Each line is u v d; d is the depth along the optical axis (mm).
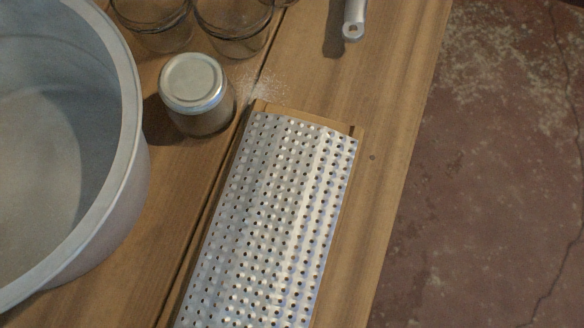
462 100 1350
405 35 485
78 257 323
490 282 1177
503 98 1354
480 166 1282
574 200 1253
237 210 394
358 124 450
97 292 394
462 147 1300
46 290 394
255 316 361
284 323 364
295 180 398
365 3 450
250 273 372
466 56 1400
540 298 1165
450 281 1176
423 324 1141
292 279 374
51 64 426
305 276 378
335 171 410
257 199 393
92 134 441
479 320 1146
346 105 457
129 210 369
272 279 371
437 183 1264
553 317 1151
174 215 417
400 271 1183
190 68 383
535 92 1362
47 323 385
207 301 368
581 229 1226
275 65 471
